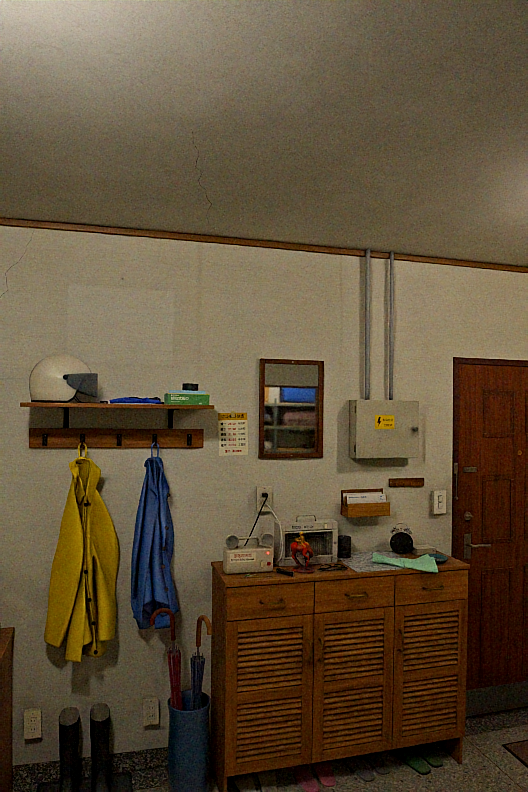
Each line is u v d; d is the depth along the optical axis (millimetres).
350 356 2995
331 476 2951
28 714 2499
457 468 3144
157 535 2574
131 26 1245
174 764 2386
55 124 1691
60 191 2229
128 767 2644
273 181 2117
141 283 2714
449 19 1205
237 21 1227
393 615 2622
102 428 2646
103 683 2625
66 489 2602
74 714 2526
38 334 2585
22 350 2565
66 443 2591
